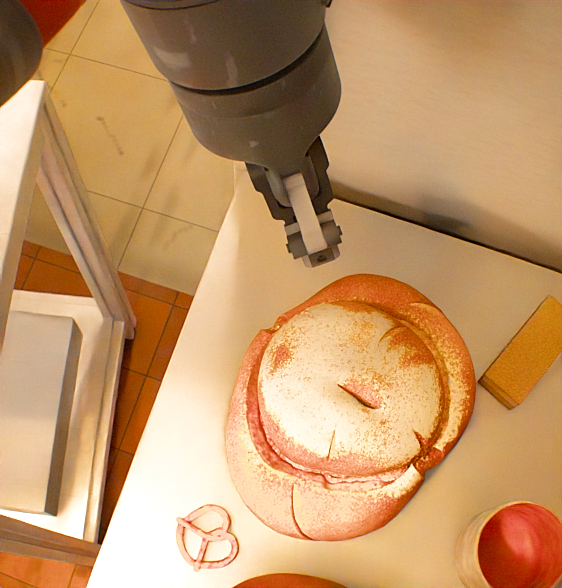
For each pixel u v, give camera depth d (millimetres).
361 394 648
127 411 1647
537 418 751
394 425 642
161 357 1684
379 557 708
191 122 390
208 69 340
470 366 714
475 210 785
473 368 720
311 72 364
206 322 771
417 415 648
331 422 639
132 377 1669
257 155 388
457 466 735
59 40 1919
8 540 901
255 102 360
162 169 1816
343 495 669
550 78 573
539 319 751
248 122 370
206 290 780
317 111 381
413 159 740
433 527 717
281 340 673
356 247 798
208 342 765
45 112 921
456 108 648
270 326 771
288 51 343
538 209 743
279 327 721
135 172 1812
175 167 1818
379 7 568
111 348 1544
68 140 1833
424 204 808
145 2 315
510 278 793
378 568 705
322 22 355
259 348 712
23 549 966
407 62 616
